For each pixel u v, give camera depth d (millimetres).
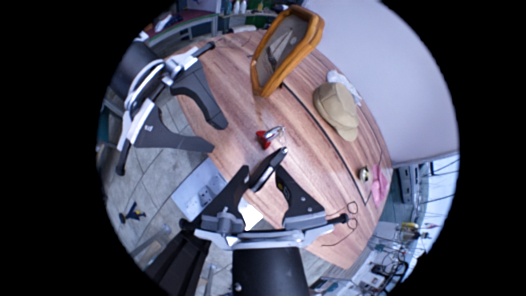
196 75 70
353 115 278
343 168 329
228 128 237
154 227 427
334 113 283
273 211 232
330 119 310
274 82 190
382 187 395
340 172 321
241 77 275
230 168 222
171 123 727
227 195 98
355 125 317
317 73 404
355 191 335
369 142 437
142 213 396
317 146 308
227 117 241
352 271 1029
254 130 257
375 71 348
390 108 406
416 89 187
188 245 87
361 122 443
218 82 249
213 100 92
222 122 105
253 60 256
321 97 297
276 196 242
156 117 51
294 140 286
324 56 505
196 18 232
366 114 494
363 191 354
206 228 66
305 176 276
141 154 534
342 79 478
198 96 80
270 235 60
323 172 297
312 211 90
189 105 211
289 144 279
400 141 441
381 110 469
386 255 1116
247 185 135
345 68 483
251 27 892
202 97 82
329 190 293
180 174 695
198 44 245
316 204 96
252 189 129
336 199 297
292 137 286
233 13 500
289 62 145
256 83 258
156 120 52
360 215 328
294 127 294
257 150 250
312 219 84
